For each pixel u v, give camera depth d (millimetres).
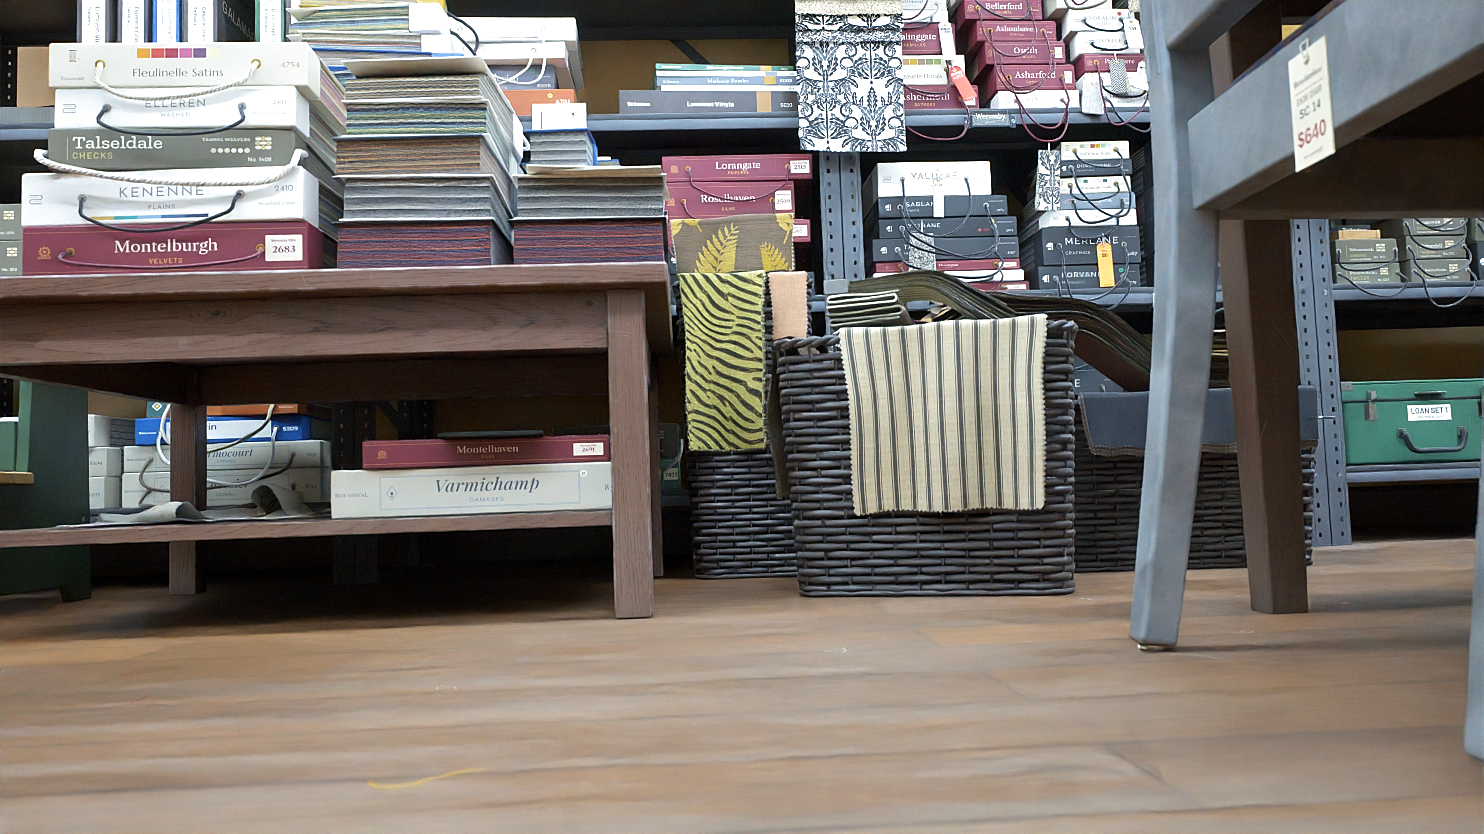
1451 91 828
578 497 1348
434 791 555
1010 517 1381
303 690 867
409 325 1291
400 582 1950
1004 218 2090
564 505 1345
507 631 1196
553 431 2016
